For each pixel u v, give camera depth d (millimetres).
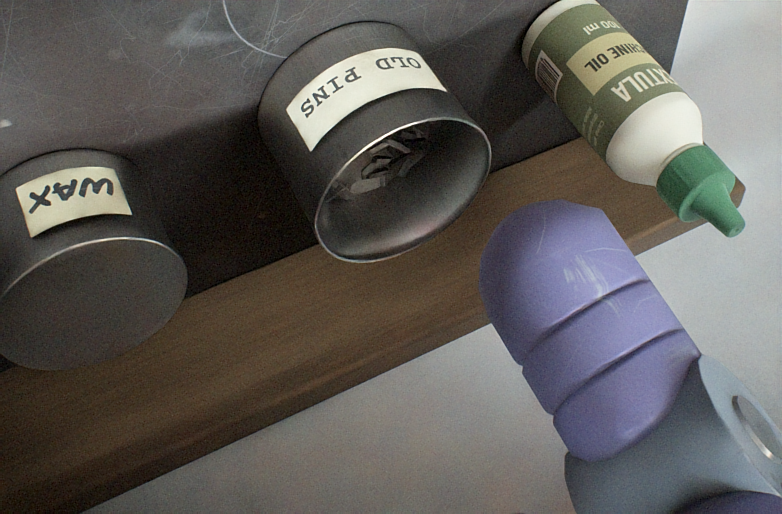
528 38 456
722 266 504
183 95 384
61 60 347
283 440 436
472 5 430
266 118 402
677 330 114
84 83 358
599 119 421
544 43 447
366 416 445
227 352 443
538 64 451
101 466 406
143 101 377
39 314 355
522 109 497
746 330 479
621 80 419
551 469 430
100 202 357
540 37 449
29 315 352
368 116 368
